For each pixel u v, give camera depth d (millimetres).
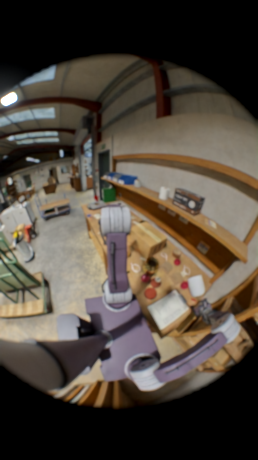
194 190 782
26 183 7893
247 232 397
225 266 559
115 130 1764
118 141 1557
